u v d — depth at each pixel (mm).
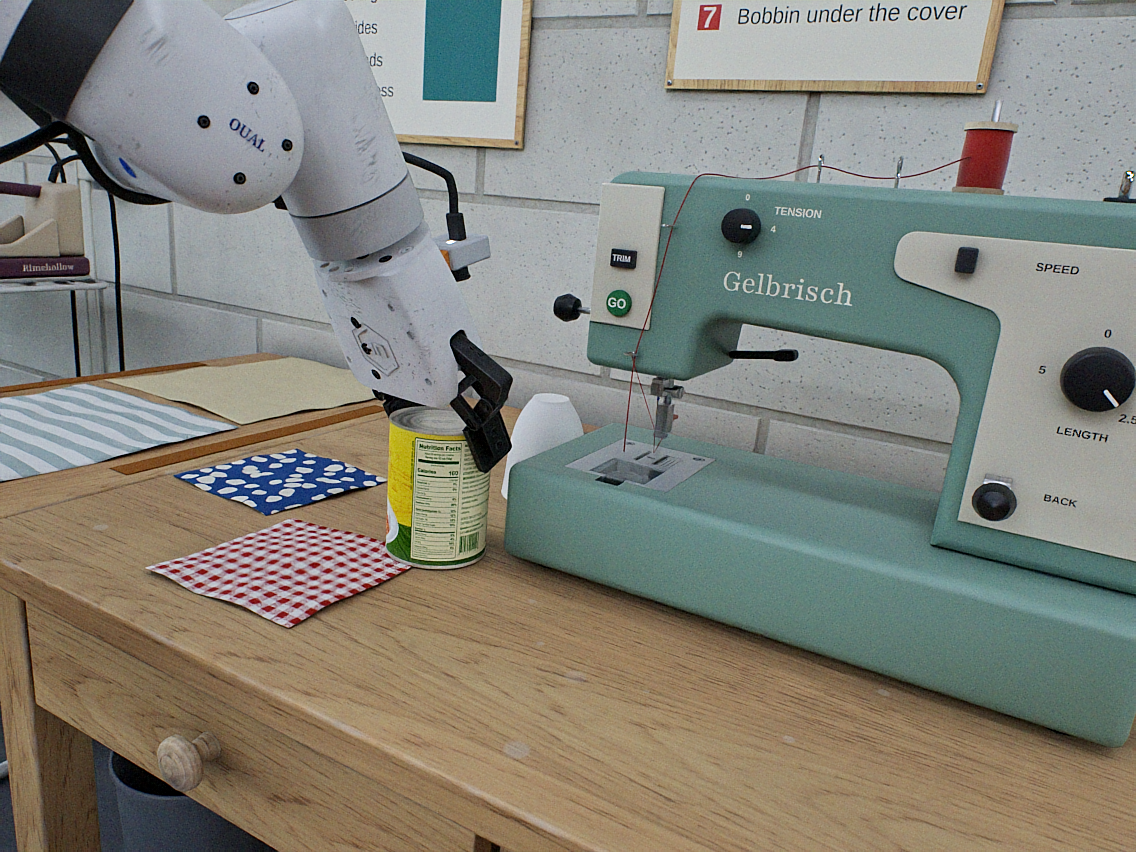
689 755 412
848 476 630
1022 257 443
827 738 435
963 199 455
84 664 561
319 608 514
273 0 422
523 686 458
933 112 783
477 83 1008
